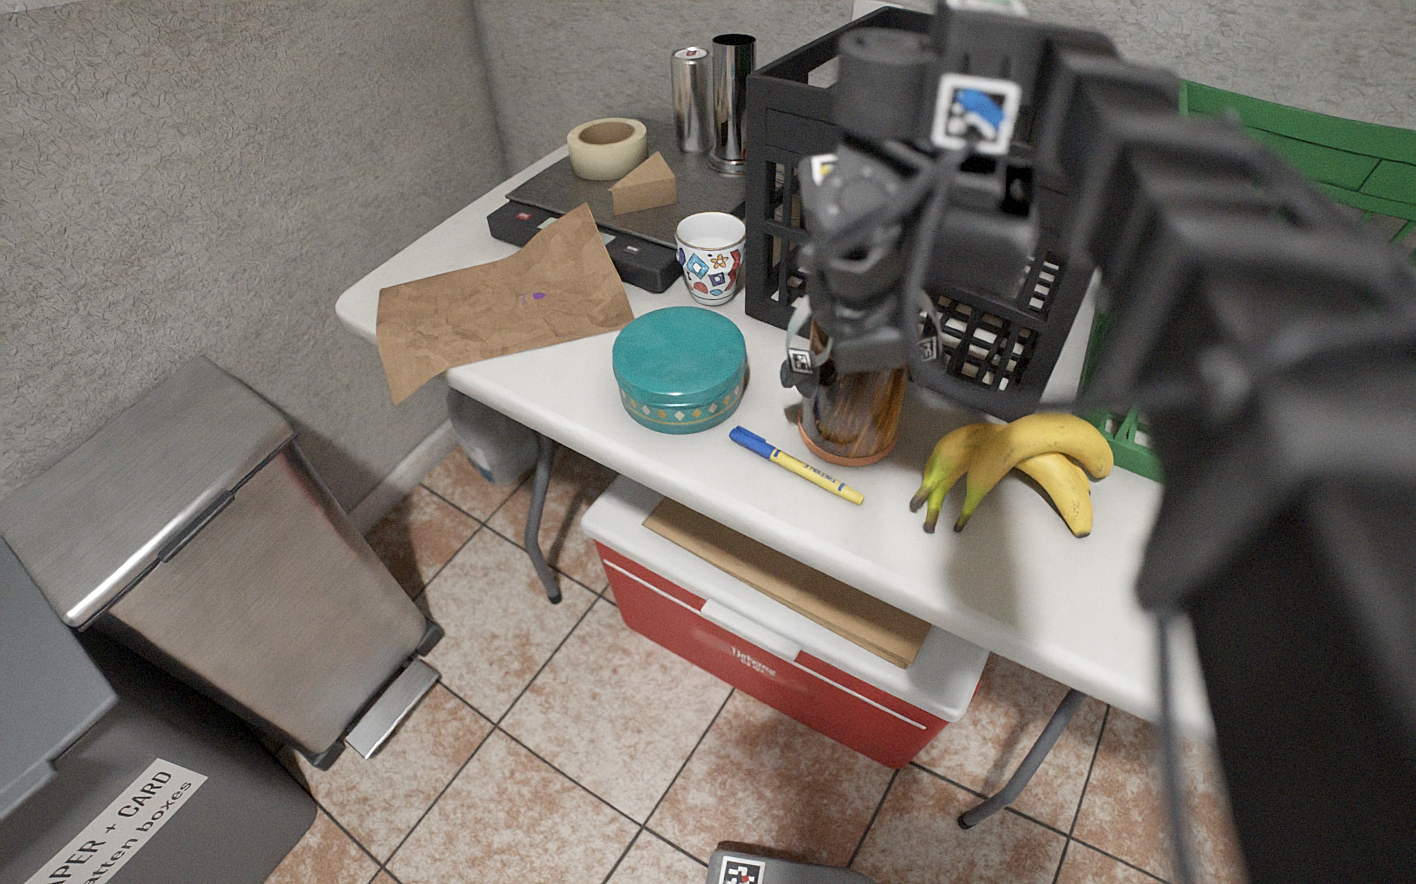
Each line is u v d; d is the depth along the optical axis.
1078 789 1.050
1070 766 1.080
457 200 1.342
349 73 1.002
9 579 0.707
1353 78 0.573
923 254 0.232
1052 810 1.031
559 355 0.738
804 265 0.297
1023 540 0.564
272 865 0.965
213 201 0.894
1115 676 0.476
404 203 1.228
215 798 0.804
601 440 0.656
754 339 0.746
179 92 0.785
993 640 0.521
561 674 1.245
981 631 0.522
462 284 0.833
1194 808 1.003
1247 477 0.093
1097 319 0.718
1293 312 0.116
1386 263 0.118
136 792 0.684
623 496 1.066
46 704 0.601
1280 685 0.085
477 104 1.274
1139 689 0.467
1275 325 0.113
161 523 0.696
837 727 1.085
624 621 1.295
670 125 1.030
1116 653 0.488
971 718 1.158
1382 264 0.118
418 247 0.902
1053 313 0.547
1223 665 0.099
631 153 0.894
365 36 0.994
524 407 0.693
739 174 0.903
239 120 0.876
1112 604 0.517
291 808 0.967
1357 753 0.070
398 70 1.082
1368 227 0.128
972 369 0.707
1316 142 0.568
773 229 0.667
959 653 0.873
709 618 1.029
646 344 0.656
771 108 0.574
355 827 1.035
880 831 1.034
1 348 0.717
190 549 0.731
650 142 0.989
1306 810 0.076
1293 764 0.079
